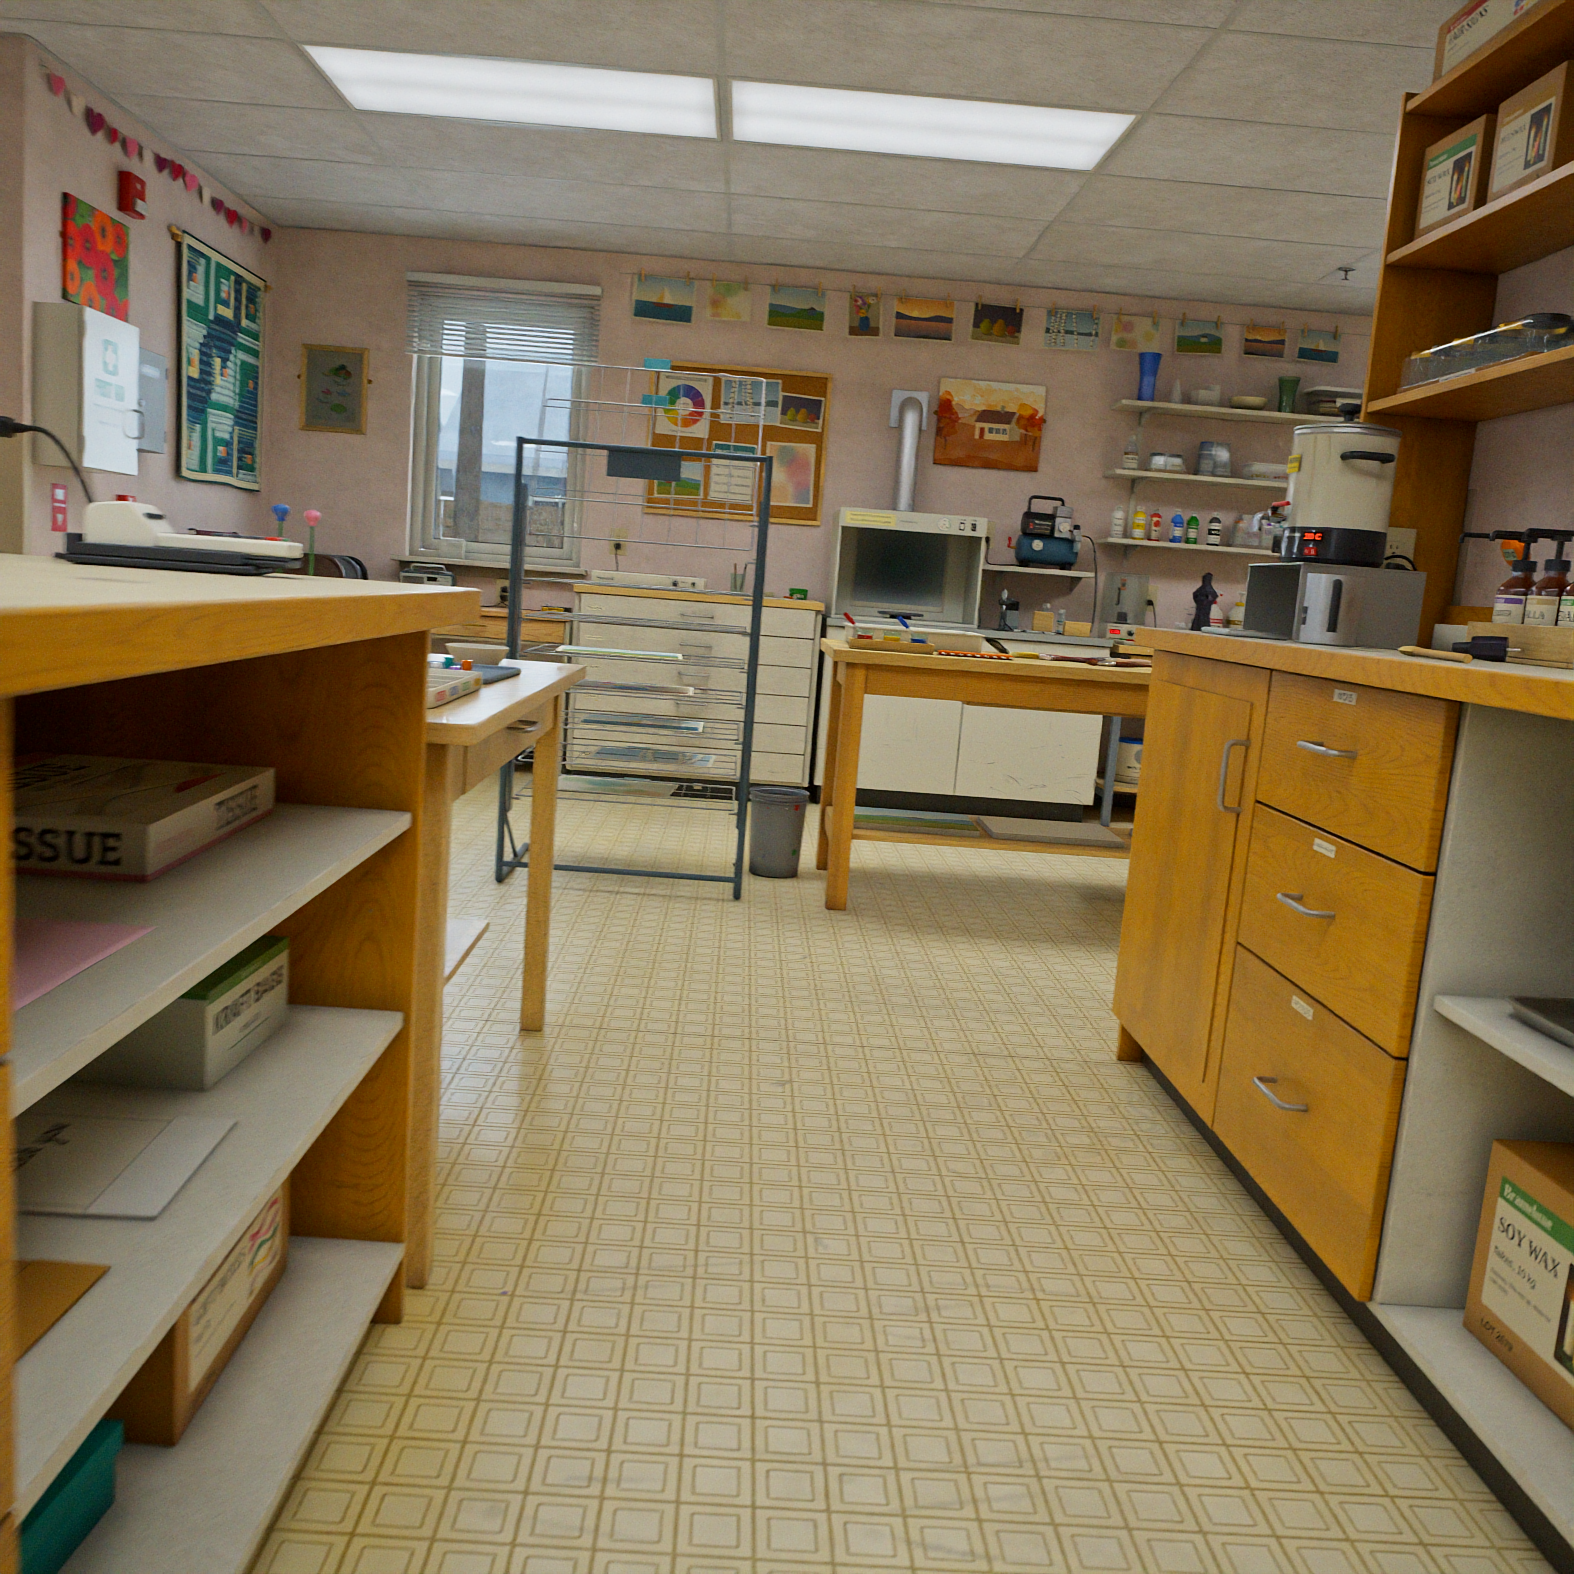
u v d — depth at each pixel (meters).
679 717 5.811
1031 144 4.316
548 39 3.743
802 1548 1.364
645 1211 2.062
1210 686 2.446
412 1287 1.796
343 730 1.595
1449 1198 1.701
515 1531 1.357
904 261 5.971
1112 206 4.906
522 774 6.216
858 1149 2.351
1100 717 5.915
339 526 6.379
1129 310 6.283
